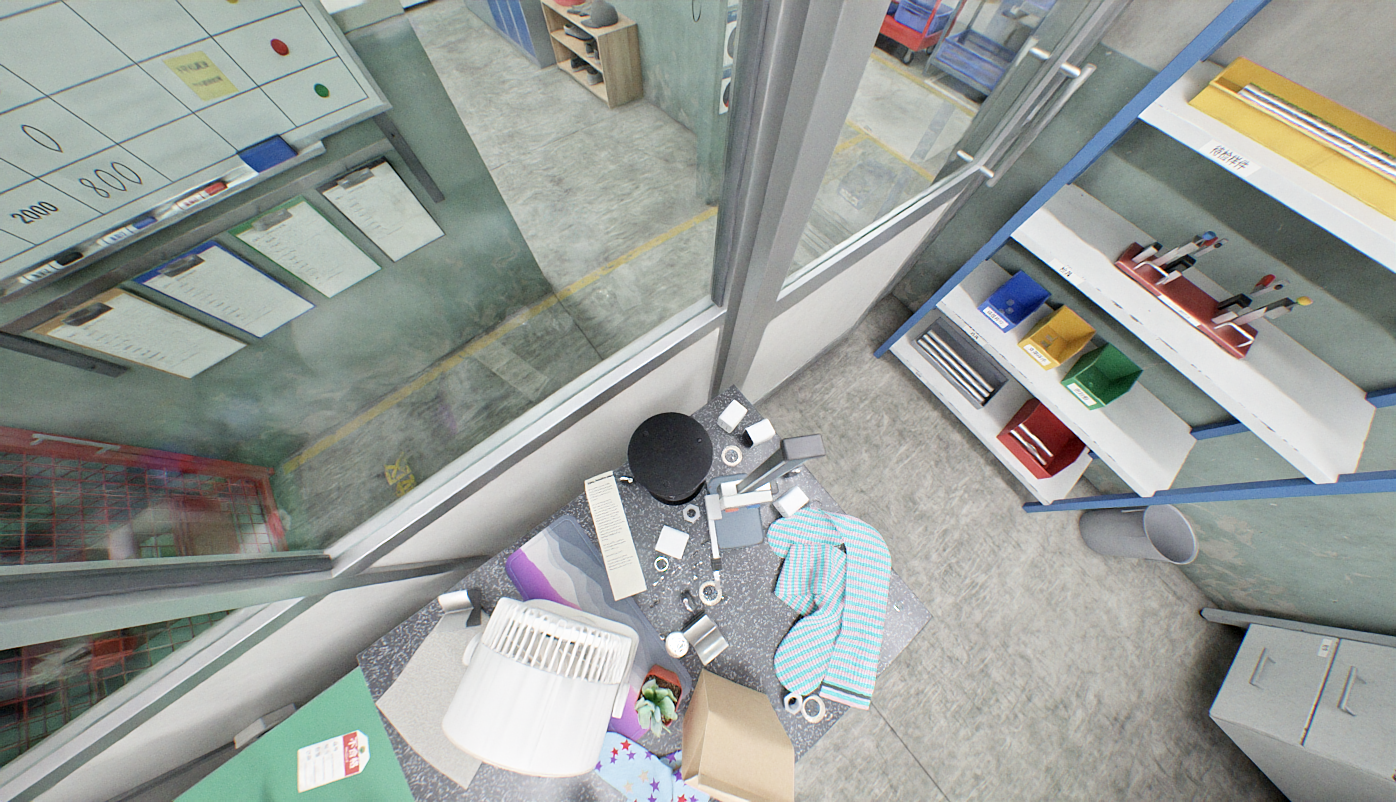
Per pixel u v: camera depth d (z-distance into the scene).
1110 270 0.874
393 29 0.778
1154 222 0.914
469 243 1.356
